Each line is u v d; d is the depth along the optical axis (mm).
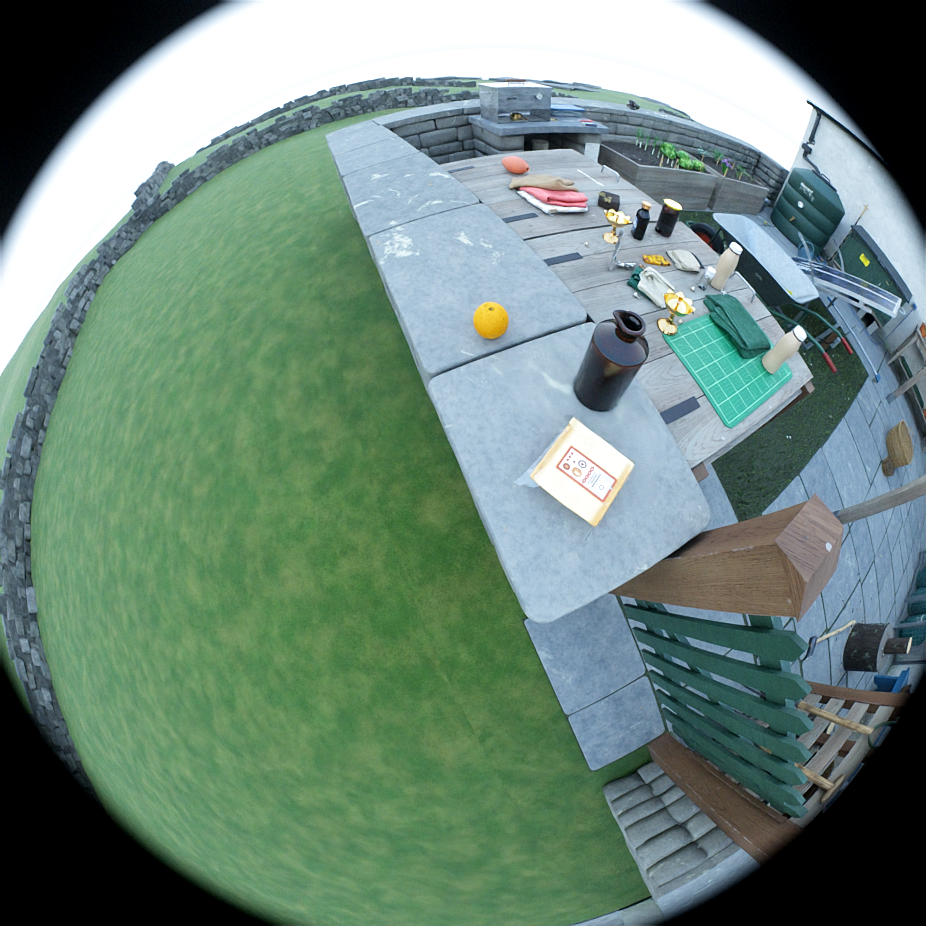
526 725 1100
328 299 2017
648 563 509
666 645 841
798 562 228
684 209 2219
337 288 2048
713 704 583
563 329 704
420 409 1651
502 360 670
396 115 1617
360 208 968
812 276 1186
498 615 1295
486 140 1709
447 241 831
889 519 977
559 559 530
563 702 1099
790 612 236
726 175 1896
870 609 806
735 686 968
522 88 1214
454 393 652
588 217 892
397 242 852
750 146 1867
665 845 334
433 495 1498
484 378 658
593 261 805
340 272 2114
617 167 1925
